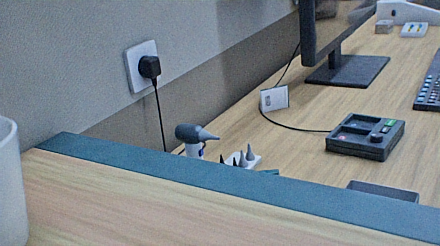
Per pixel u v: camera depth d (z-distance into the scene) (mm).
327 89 1217
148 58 872
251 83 1290
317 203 491
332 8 1122
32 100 704
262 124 1070
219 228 472
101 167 618
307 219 469
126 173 596
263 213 486
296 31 1502
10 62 664
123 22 843
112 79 839
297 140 980
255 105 1175
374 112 1060
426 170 823
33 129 712
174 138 1022
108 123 845
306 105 1139
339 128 945
